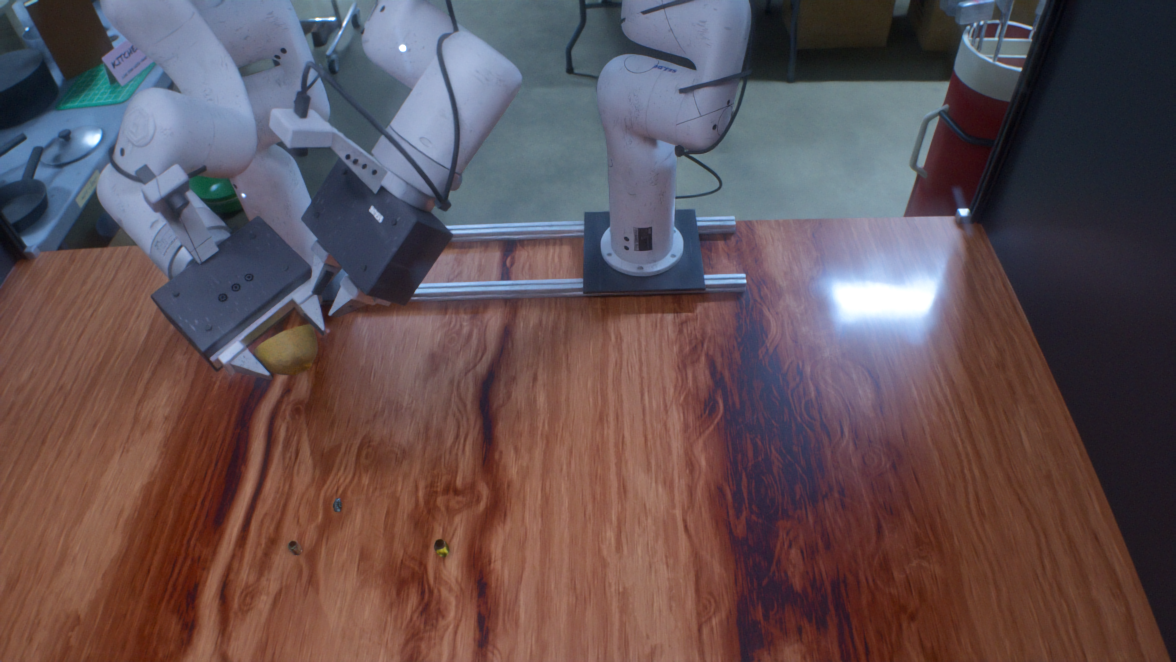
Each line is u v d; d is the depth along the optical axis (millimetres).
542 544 890
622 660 797
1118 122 831
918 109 2870
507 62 623
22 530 927
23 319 1182
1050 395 984
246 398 1052
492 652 810
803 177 2624
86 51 1904
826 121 2837
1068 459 919
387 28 640
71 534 921
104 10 692
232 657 815
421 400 1035
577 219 2535
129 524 928
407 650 815
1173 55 724
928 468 925
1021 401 980
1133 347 825
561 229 1215
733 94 907
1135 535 820
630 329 1098
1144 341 804
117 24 706
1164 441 771
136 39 729
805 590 835
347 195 666
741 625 815
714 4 828
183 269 684
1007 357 1029
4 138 1750
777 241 1201
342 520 922
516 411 1015
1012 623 793
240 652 818
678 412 1001
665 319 1107
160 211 622
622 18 901
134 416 1040
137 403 1055
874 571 844
